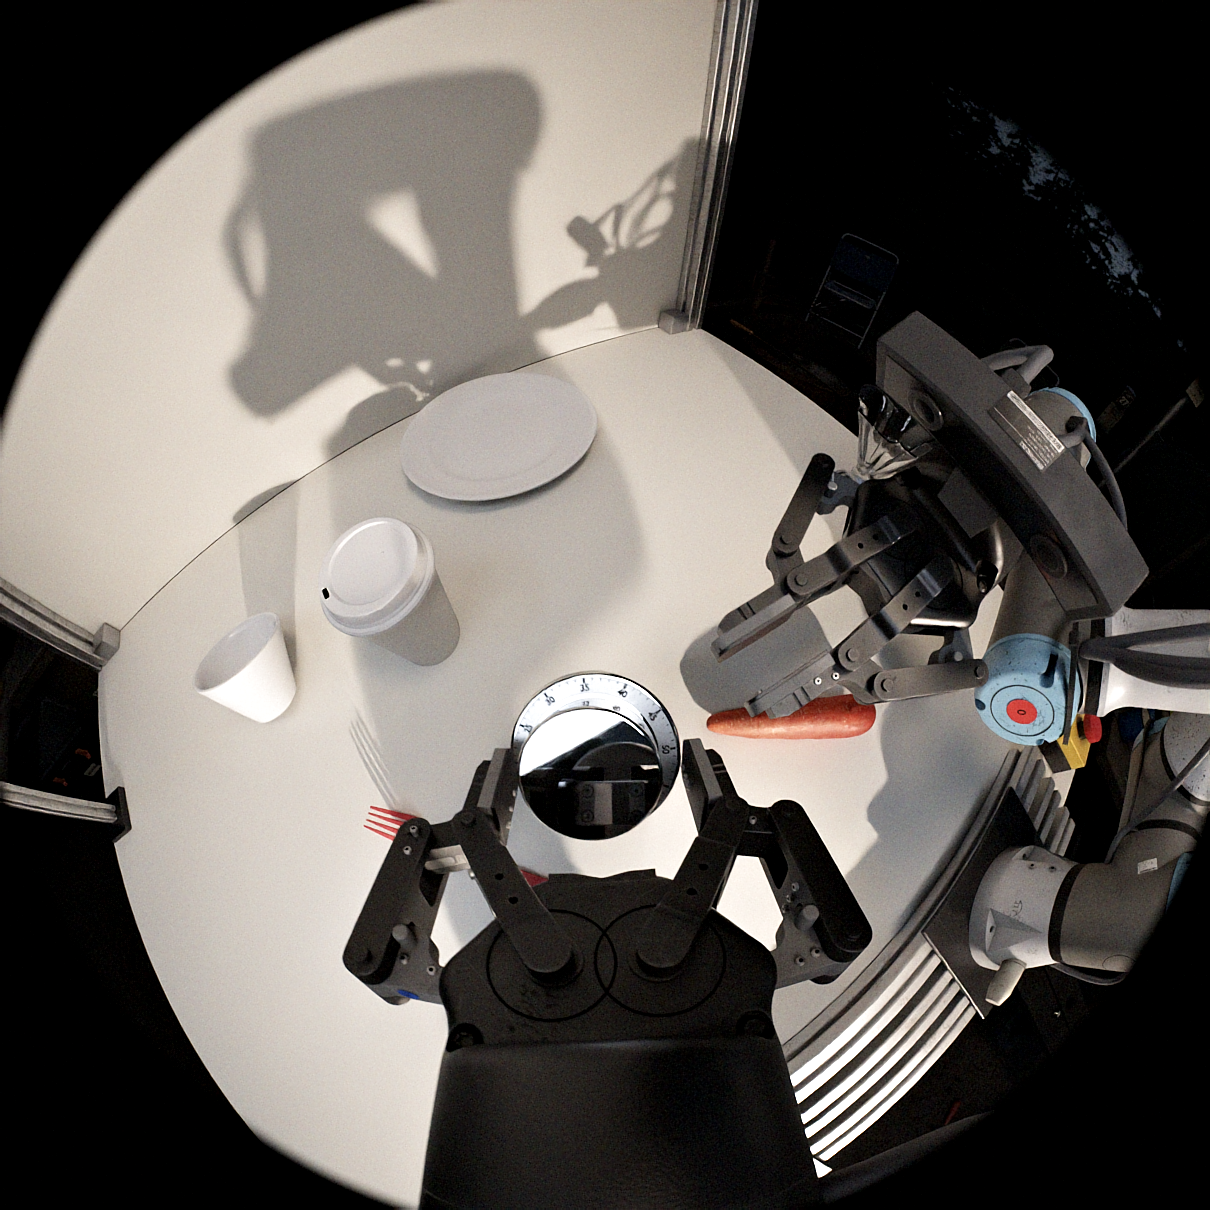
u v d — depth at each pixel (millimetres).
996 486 91
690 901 82
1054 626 117
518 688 333
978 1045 520
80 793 764
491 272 387
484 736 314
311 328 305
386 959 66
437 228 299
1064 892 125
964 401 86
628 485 436
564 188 327
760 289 1577
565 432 456
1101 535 59
